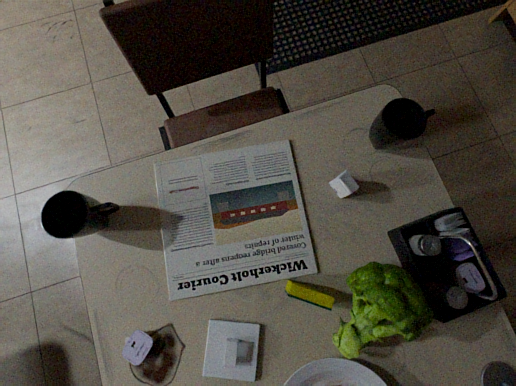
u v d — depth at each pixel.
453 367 0.533
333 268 0.570
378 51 1.518
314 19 1.559
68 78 1.492
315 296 0.506
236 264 0.567
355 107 0.642
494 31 1.541
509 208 1.343
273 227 0.581
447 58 1.508
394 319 0.422
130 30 0.634
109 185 0.607
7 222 1.339
